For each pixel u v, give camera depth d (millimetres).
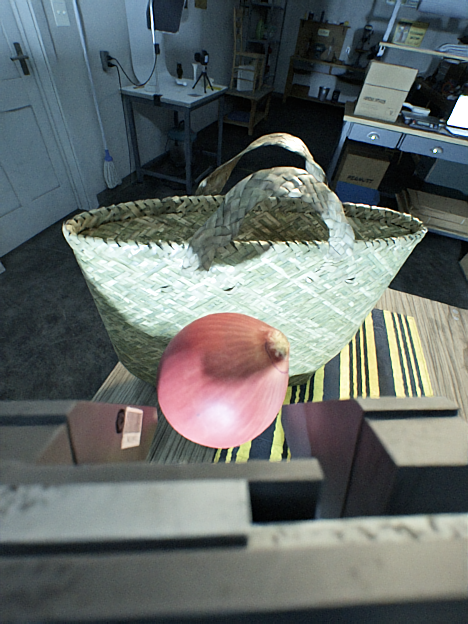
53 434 58
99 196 2460
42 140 1932
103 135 2216
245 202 208
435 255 2552
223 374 118
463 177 3341
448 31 5425
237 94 4116
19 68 1647
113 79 2224
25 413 61
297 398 499
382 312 680
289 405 137
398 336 631
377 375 552
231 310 313
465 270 2379
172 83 2656
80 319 1609
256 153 3907
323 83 6545
